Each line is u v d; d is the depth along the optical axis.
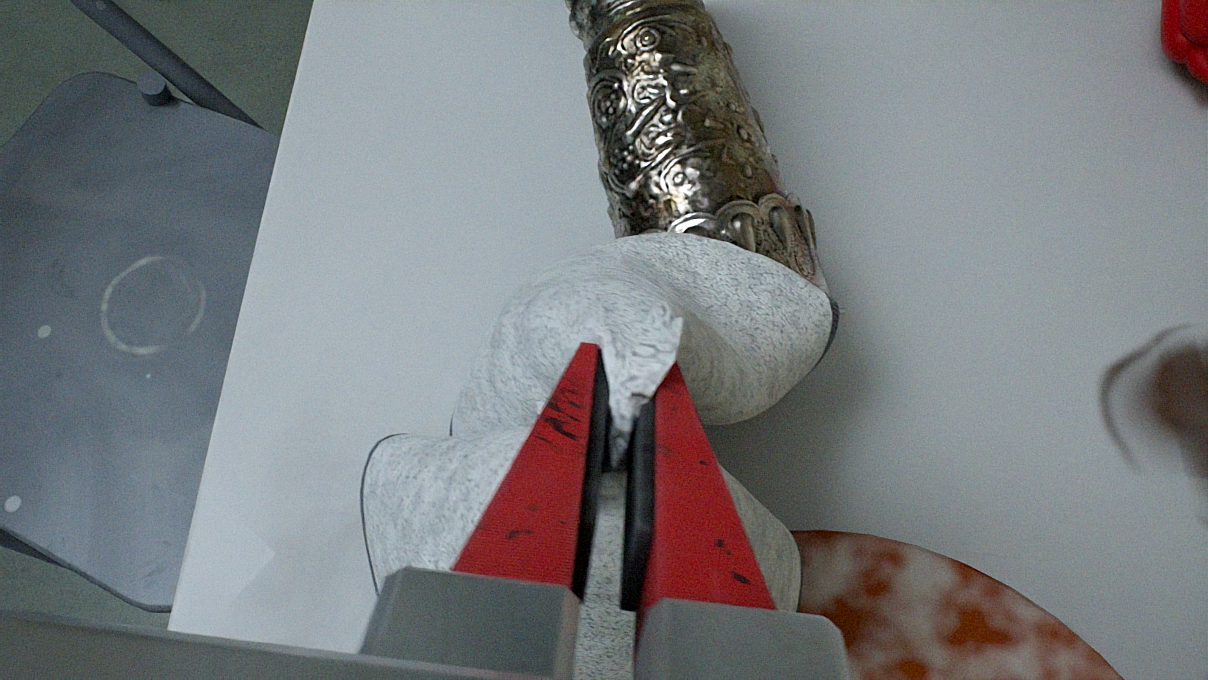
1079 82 0.334
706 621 0.067
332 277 0.301
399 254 0.305
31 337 0.590
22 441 0.560
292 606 0.257
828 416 0.280
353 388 0.284
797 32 0.345
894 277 0.300
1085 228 0.308
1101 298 0.296
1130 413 0.280
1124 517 0.266
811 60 0.339
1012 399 0.282
